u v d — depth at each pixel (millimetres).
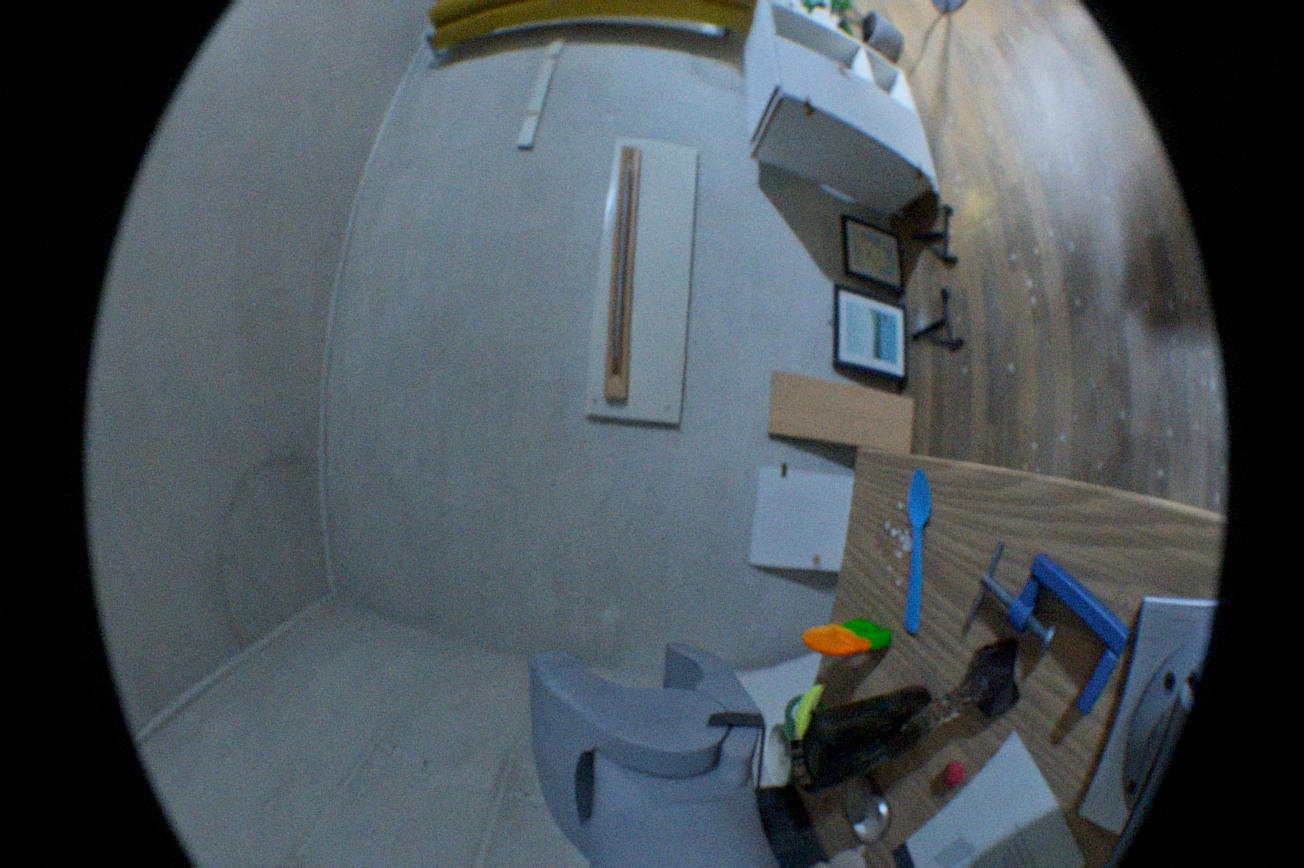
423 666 880
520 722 799
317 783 305
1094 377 270
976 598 188
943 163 677
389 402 979
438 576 1047
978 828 100
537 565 1074
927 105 645
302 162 474
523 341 1012
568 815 112
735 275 1050
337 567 999
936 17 356
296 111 322
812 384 1062
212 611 298
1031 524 147
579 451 1056
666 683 197
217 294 288
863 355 1074
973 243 642
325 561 966
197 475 290
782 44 611
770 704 949
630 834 70
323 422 933
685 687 171
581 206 986
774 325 1075
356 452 977
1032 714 101
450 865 336
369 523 1004
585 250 1003
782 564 1102
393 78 727
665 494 1090
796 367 1093
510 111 914
